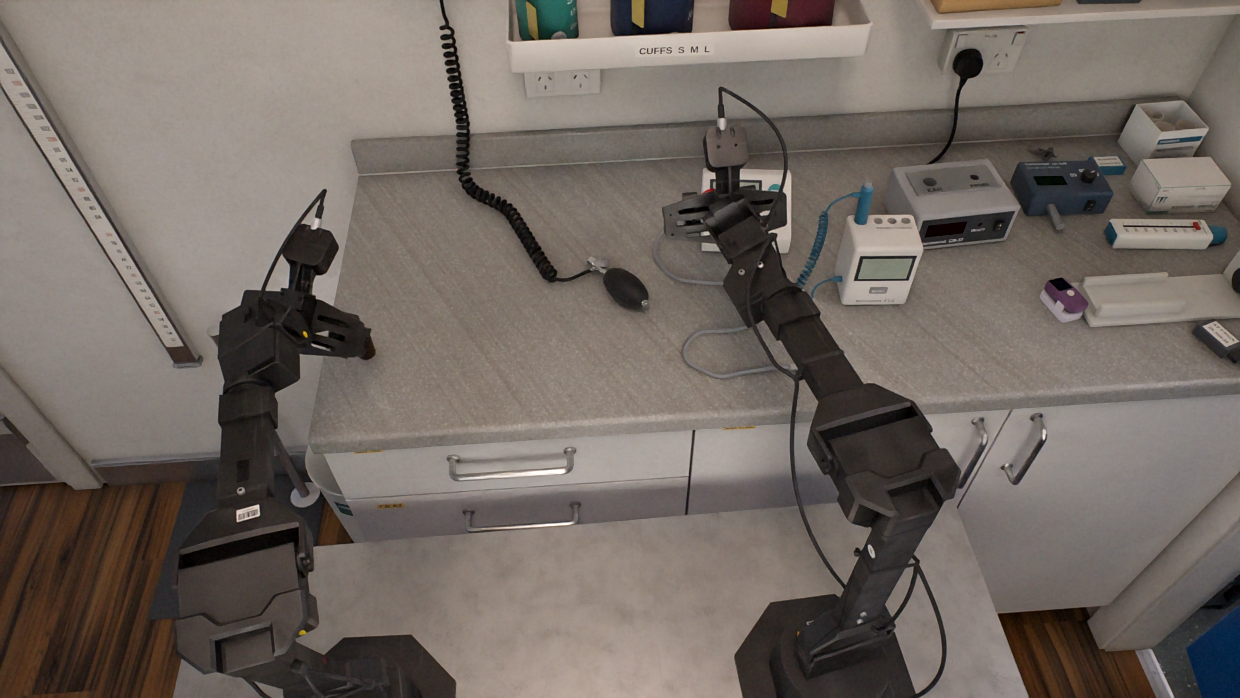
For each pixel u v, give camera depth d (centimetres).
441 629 111.2
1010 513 143.7
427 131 142.5
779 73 138.8
